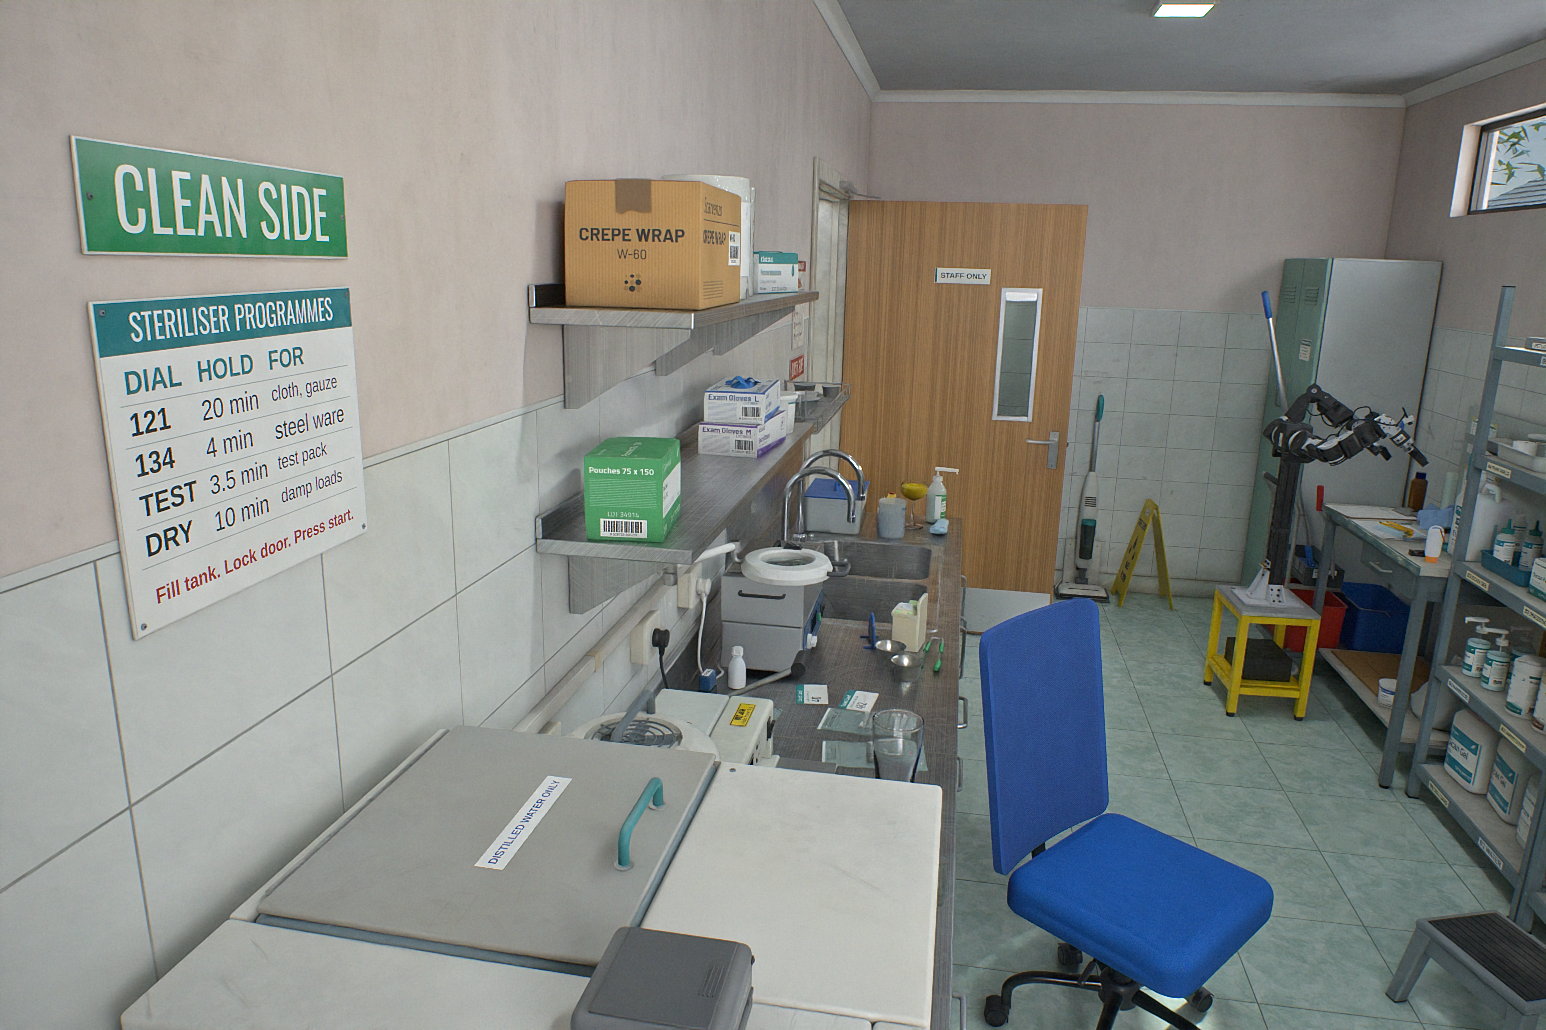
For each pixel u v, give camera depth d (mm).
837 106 4221
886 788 1020
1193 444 5661
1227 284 5441
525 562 1399
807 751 1975
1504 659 3256
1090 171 5435
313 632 933
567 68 1426
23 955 643
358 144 952
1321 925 2903
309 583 923
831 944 783
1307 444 3948
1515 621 3817
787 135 3139
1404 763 3892
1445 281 4569
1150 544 5830
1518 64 4011
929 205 4724
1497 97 4183
